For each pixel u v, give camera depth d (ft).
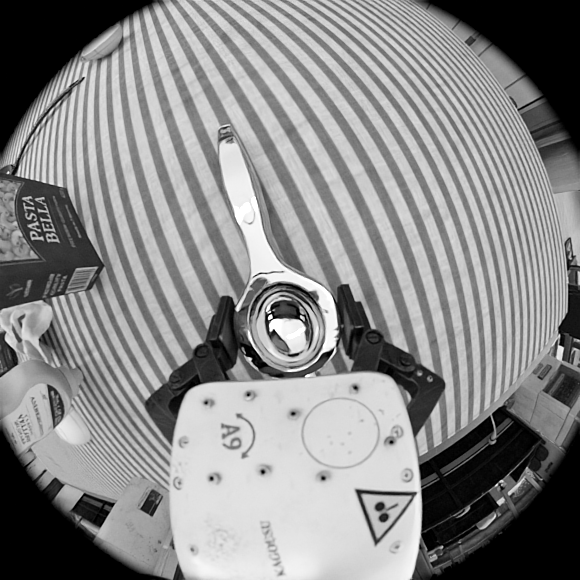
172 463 0.196
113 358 0.572
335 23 0.402
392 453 0.189
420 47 0.411
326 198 0.520
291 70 0.454
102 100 0.426
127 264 0.531
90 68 0.361
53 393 0.366
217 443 0.216
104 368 0.578
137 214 0.512
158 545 0.367
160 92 0.448
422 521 2.368
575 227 3.327
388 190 0.517
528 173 0.493
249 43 0.424
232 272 0.541
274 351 0.492
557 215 0.517
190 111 0.470
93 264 0.479
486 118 0.463
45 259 0.302
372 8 0.361
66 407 0.422
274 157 0.502
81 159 0.466
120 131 0.463
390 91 0.465
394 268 0.547
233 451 0.207
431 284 0.555
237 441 0.217
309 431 0.223
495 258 0.547
